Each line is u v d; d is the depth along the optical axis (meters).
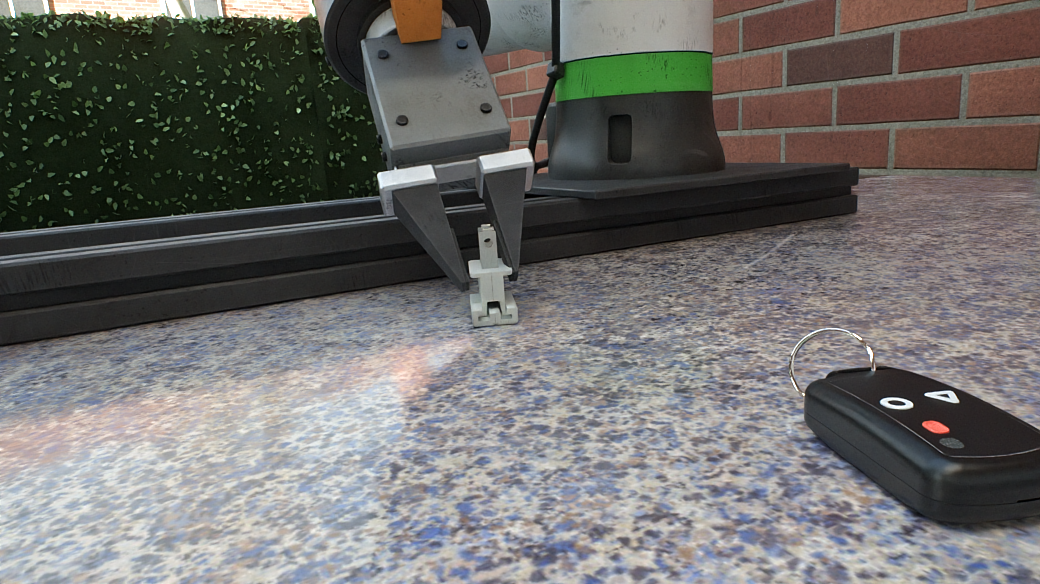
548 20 0.605
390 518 0.164
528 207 0.466
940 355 0.249
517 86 2.229
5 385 0.283
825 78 1.238
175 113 3.539
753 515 0.155
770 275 0.394
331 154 3.937
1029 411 0.199
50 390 0.273
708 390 0.230
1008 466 0.142
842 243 0.478
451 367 0.270
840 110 1.222
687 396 0.226
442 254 0.334
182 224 0.525
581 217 0.487
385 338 0.316
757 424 0.202
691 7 0.546
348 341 0.315
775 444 0.189
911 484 0.150
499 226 0.346
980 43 1.005
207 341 0.330
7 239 0.476
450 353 0.287
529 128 2.204
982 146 1.025
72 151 3.354
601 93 0.558
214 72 3.629
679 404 0.220
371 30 0.396
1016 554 0.136
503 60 2.283
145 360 0.305
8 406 0.258
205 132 3.618
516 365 0.267
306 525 0.163
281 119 3.786
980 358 0.243
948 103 1.058
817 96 1.258
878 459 0.161
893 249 0.446
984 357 0.244
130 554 0.156
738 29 1.394
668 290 0.374
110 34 3.396
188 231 0.527
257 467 0.195
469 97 0.368
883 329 0.283
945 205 0.634
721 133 1.480
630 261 0.462
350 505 0.171
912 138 1.116
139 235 0.513
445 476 0.182
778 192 0.571
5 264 0.339
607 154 0.559
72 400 0.260
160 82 3.500
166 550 0.156
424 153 0.355
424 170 0.351
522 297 0.379
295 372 0.276
